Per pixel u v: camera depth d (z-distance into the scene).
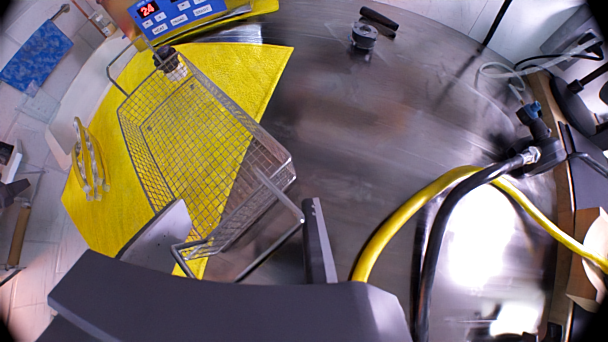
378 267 0.154
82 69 0.439
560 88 0.151
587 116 0.119
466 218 0.155
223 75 0.239
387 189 0.176
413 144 0.187
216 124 0.214
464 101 0.199
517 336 0.088
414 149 0.185
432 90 0.207
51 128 0.366
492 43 0.237
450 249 0.149
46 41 0.245
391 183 0.177
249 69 0.237
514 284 0.115
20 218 0.251
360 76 0.220
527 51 0.188
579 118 0.125
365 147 0.191
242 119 0.179
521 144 0.146
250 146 0.202
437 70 0.218
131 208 0.191
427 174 0.176
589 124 0.116
